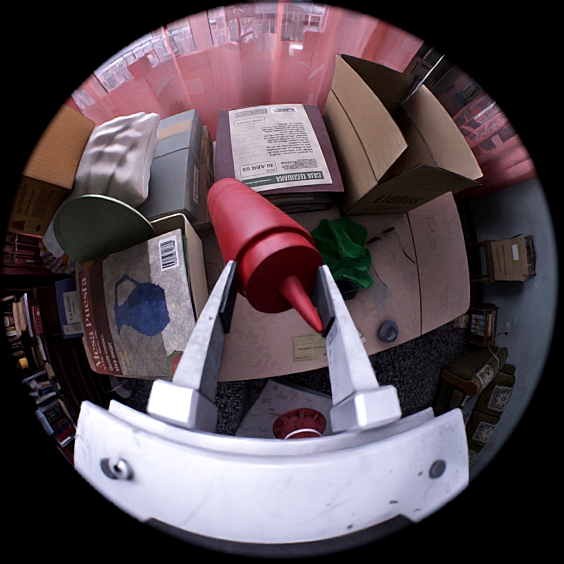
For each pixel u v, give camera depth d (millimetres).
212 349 60
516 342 701
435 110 225
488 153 389
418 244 547
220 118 366
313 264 99
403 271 542
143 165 231
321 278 87
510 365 685
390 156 232
